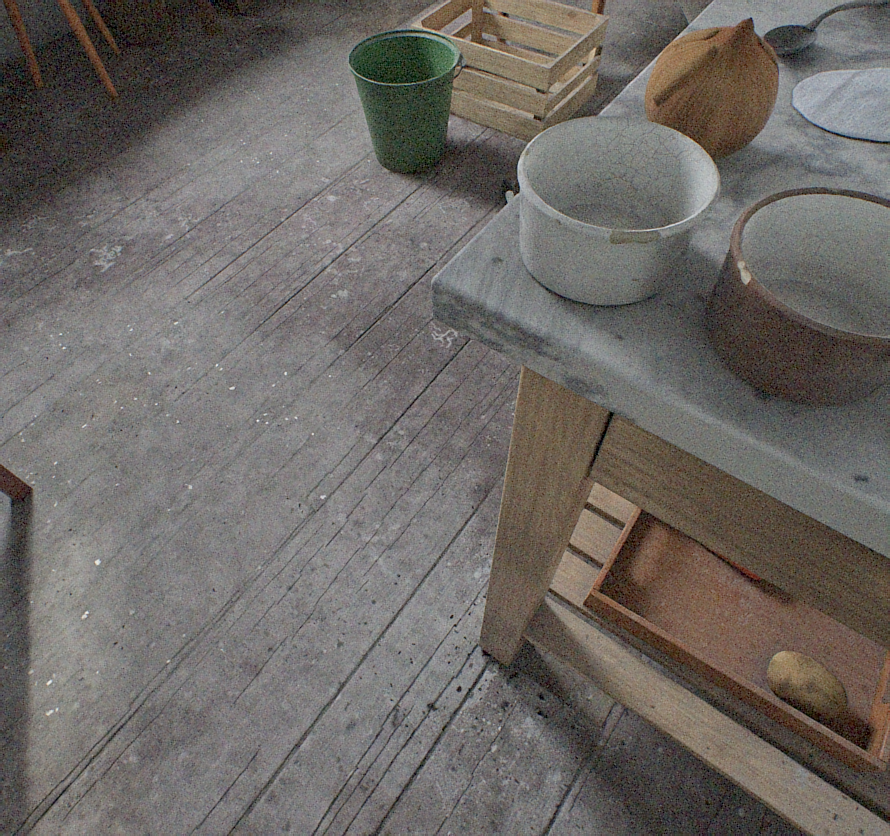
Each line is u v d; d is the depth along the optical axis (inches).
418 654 38.94
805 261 10.85
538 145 10.94
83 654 39.79
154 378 52.18
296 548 43.21
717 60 11.60
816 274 10.90
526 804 34.16
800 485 9.48
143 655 39.61
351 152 69.11
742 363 9.80
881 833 25.80
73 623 41.00
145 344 54.37
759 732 35.64
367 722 36.88
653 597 31.42
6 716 37.89
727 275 9.56
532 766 35.18
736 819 33.42
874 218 9.81
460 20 85.52
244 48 83.71
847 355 8.49
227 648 39.62
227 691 38.18
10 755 36.68
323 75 78.94
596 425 14.05
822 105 14.18
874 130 13.56
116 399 51.19
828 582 13.02
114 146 71.94
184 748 36.50
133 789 35.43
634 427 13.37
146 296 57.78
